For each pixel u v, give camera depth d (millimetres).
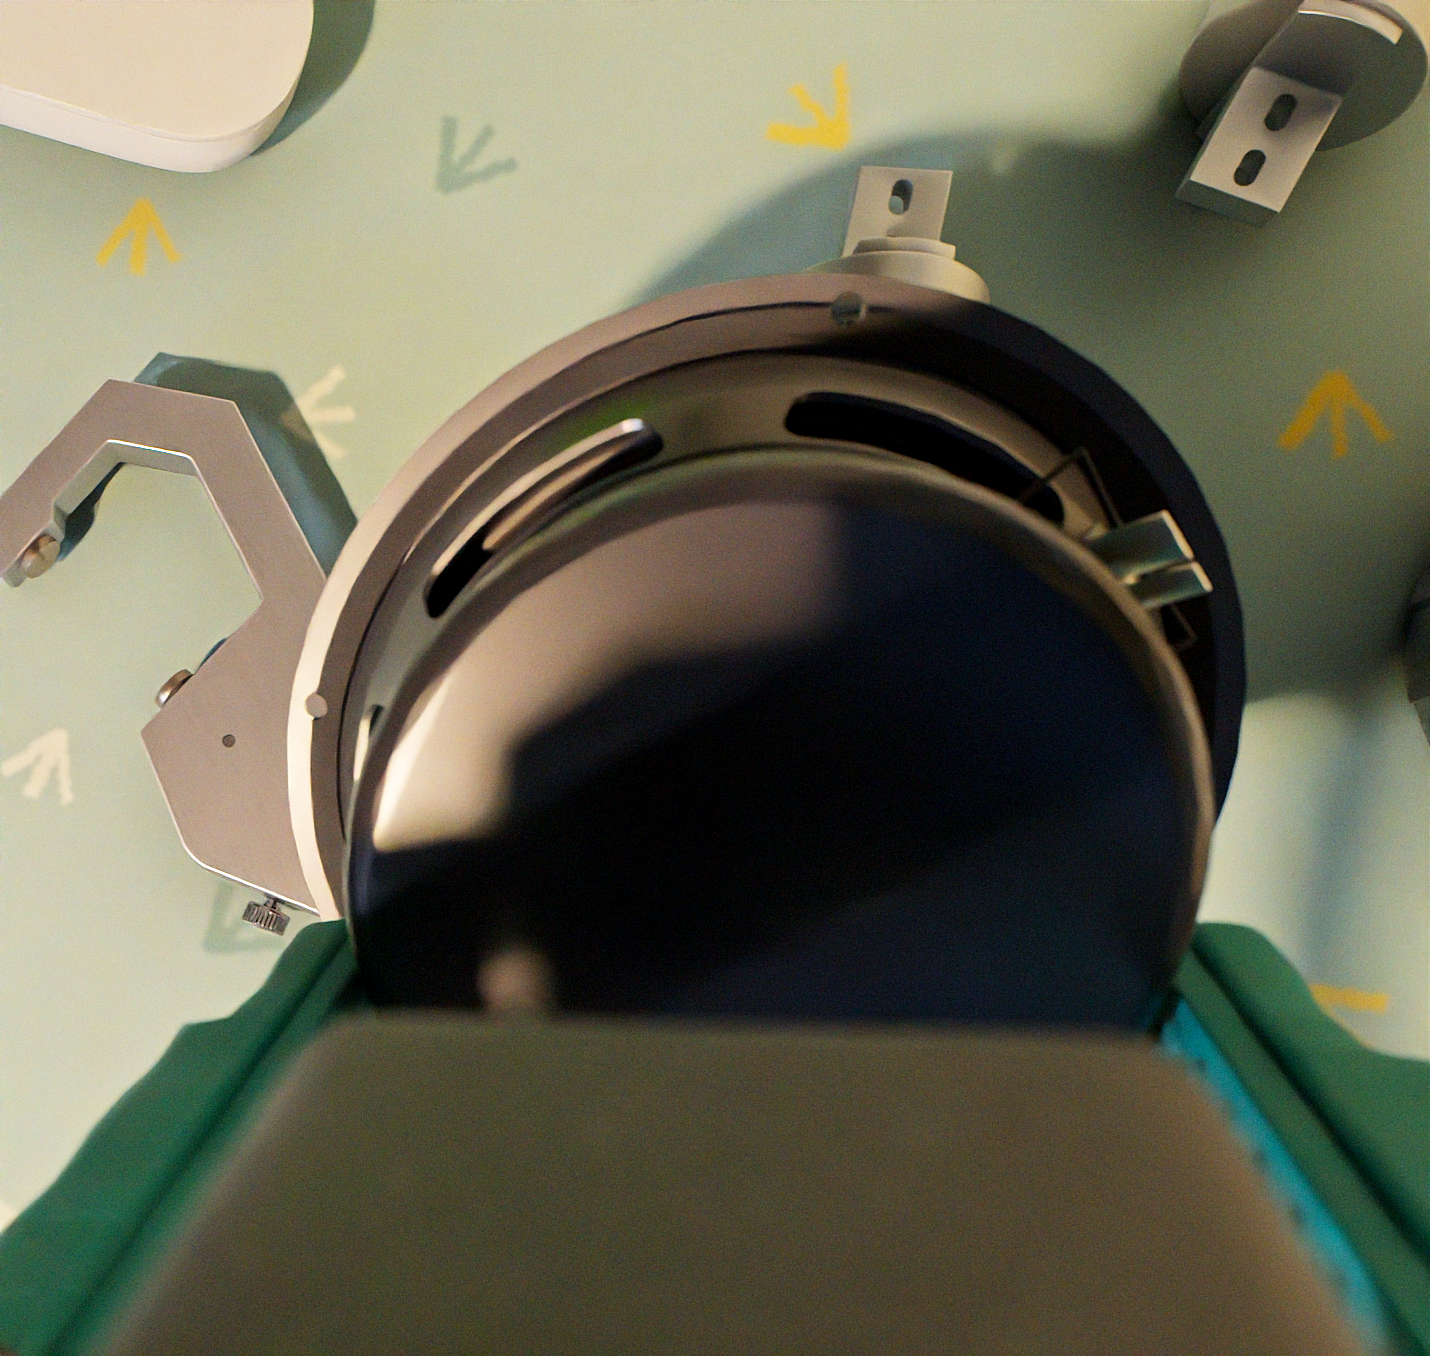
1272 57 192
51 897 244
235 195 239
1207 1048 117
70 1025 243
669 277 225
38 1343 95
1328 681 207
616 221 227
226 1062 135
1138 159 213
